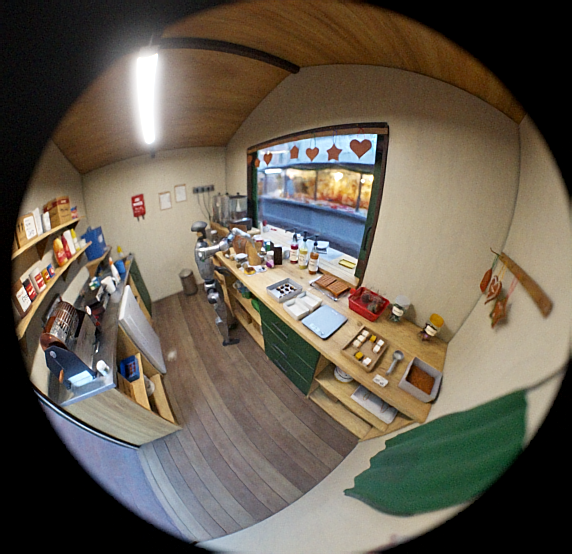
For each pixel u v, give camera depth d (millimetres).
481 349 336
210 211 2284
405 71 296
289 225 6123
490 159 278
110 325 654
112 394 376
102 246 1100
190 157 1660
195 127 1218
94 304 674
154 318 1851
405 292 905
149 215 1639
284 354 1073
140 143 960
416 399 493
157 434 654
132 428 474
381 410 763
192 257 2393
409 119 485
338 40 236
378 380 591
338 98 673
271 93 982
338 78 573
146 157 1225
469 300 591
